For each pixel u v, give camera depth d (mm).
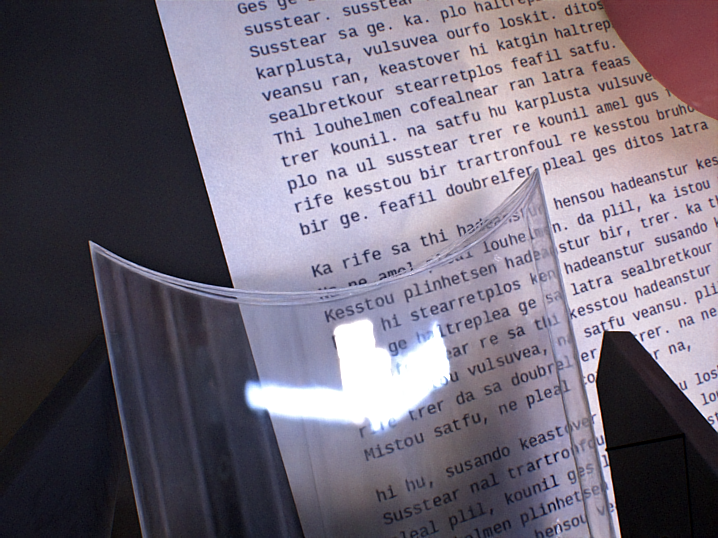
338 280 118
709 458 70
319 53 122
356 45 123
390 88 123
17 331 108
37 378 108
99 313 110
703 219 133
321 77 121
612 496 124
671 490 77
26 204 110
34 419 79
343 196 120
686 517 74
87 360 93
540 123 129
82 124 113
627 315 128
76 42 114
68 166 112
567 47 131
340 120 121
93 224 112
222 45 118
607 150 131
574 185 129
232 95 118
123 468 109
